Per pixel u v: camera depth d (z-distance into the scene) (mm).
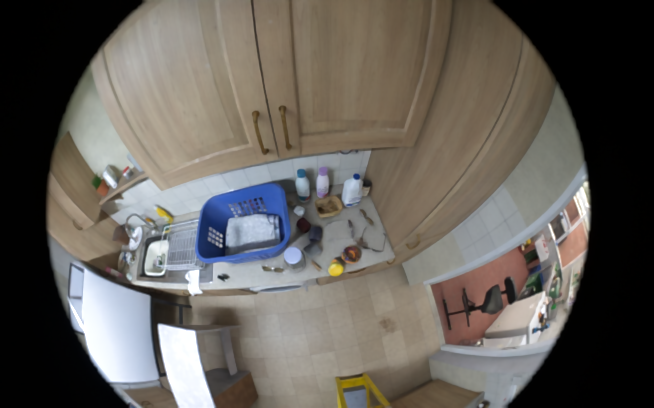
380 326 1336
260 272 833
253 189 863
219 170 481
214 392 491
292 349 1231
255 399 783
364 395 756
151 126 260
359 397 748
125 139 229
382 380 969
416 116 436
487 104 193
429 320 1291
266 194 911
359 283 1613
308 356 1190
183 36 118
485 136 240
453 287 1458
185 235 899
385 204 914
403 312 1392
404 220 740
